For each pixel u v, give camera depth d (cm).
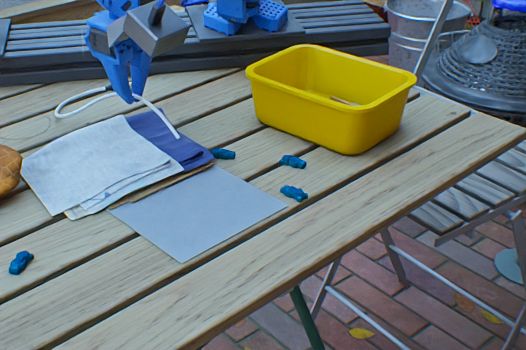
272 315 157.7
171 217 66.6
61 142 75.8
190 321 54.8
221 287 58.1
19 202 69.7
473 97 181.6
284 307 159.9
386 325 154.1
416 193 69.2
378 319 155.8
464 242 178.3
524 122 177.9
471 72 184.2
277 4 98.8
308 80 87.5
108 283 58.9
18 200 70.0
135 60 77.3
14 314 56.0
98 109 86.8
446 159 74.5
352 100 84.2
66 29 99.5
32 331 54.3
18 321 55.3
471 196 108.4
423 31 244.6
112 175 70.3
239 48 95.3
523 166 114.0
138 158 72.7
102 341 53.2
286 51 85.1
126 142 75.7
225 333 153.8
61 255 62.3
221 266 60.4
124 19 67.5
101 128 77.3
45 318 55.5
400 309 158.3
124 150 74.3
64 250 62.9
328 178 72.0
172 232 64.6
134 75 78.1
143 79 77.9
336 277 168.2
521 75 178.8
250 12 93.8
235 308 56.0
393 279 167.0
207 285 58.4
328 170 73.3
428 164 73.8
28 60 92.1
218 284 58.4
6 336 54.0
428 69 197.6
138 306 56.4
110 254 62.2
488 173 112.5
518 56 180.1
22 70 93.3
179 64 95.2
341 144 74.8
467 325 153.4
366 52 98.2
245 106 86.5
